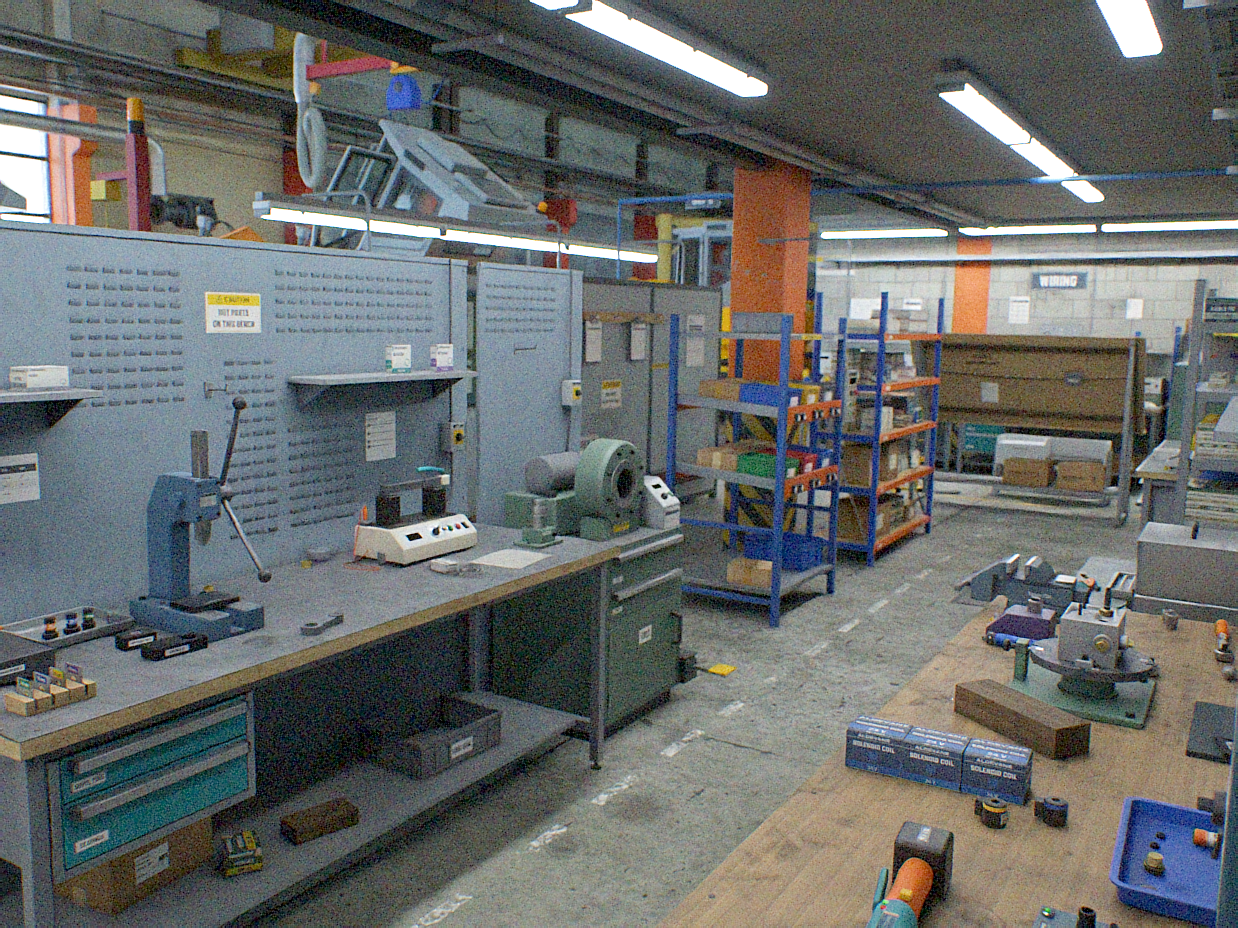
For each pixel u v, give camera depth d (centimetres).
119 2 2228.8
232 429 274.2
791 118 588.5
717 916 138.9
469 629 420.2
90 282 280.3
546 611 423.8
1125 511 943.3
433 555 356.7
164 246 298.1
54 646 254.4
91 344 282.1
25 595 272.6
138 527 298.7
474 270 674.6
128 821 225.6
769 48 439.2
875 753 183.9
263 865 287.4
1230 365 534.2
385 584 322.8
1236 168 411.7
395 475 386.3
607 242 897.4
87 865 218.3
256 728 341.2
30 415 269.7
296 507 347.5
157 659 247.7
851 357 743.4
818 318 733.4
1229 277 1076.6
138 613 276.5
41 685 218.6
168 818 234.2
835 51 442.0
